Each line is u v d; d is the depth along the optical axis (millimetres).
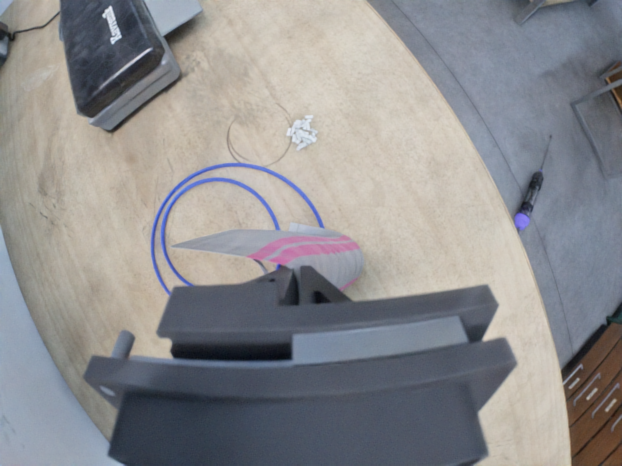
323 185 309
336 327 68
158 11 268
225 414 54
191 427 51
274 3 305
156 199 307
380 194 309
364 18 307
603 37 1194
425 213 310
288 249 143
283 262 126
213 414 54
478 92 1189
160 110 305
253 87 306
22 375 243
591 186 1203
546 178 1198
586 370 1016
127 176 306
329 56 307
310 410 55
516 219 1171
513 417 316
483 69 1188
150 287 308
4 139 301
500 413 315
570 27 1190
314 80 307
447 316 68
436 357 58
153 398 56
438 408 51
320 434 50
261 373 59
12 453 146
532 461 318
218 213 308
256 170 308
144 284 308
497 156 1194
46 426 231
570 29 1190
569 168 1199
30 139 303
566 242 1204
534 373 315
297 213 309
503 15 1185
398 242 310
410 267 311
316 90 307
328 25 306
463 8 1183
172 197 307
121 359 60
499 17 1185
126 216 307
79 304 307
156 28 275
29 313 316
